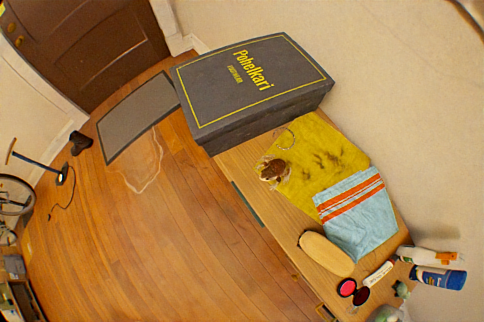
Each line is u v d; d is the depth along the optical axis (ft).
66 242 2.365
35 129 2.110
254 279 2.363
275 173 1.181
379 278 0.965
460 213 0.576
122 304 2.051
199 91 1.100
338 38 0.998
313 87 1.105
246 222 2.671
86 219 2.603
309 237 1.054
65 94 2.424
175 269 2.401
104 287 2.134
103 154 3.065
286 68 1.162
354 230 1.168
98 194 2.792
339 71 1.211
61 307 1.562
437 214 0.835
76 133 2.608
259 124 1.253
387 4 0.498
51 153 2.939
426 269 0.786
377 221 1.177
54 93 2.101
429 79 0.564
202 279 2.358
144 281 2.286
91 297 1.977
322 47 1.191
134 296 2.154
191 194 2.821
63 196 2.739
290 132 1.433
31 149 2.233
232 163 1.380
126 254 2.441
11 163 1.626
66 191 2.785
